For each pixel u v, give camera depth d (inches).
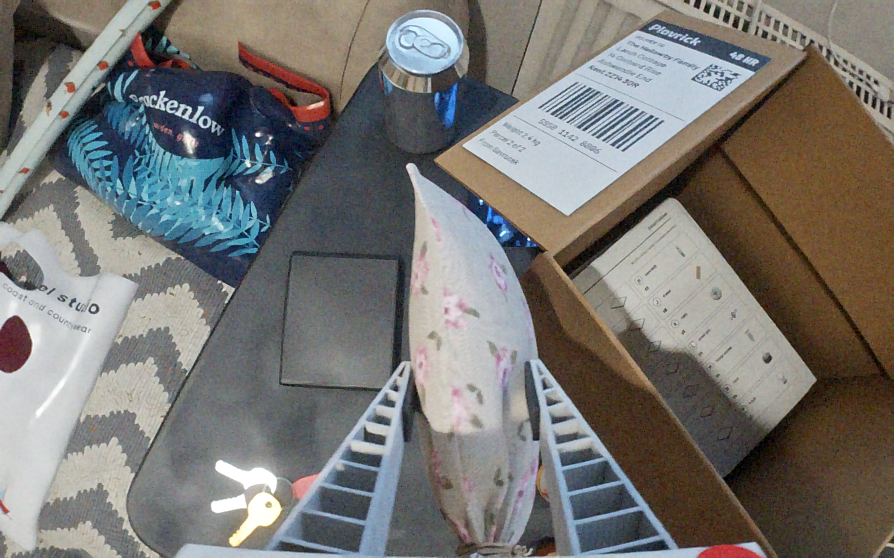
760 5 21.55
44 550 26.95
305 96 27.68
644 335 17.17
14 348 26.16
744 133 13.99
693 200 18.57
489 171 11.97
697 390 16.85
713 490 9.50
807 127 12.33
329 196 19.60
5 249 29.71
